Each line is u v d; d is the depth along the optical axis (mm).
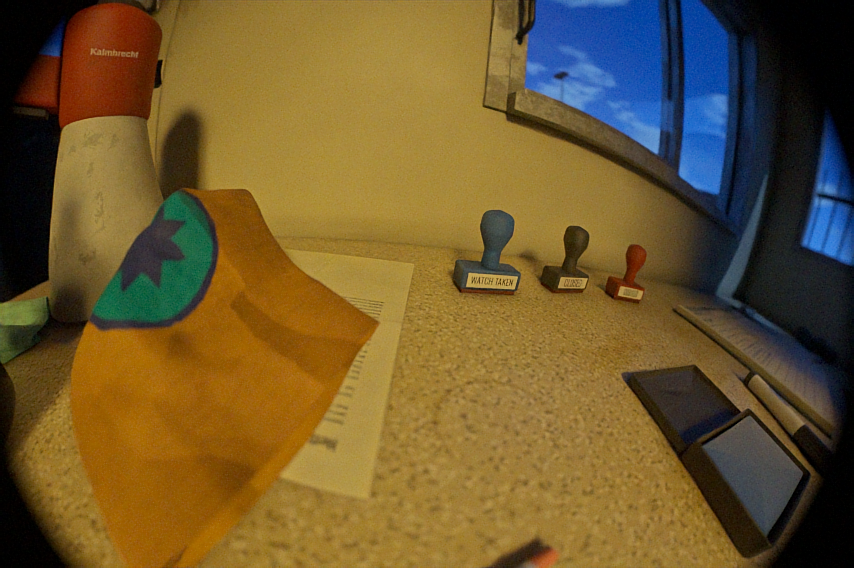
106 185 104
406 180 348
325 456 90
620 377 151
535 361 166
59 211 75
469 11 237
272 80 260
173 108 239
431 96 300
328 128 306
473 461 97
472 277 244
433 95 299
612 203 379
